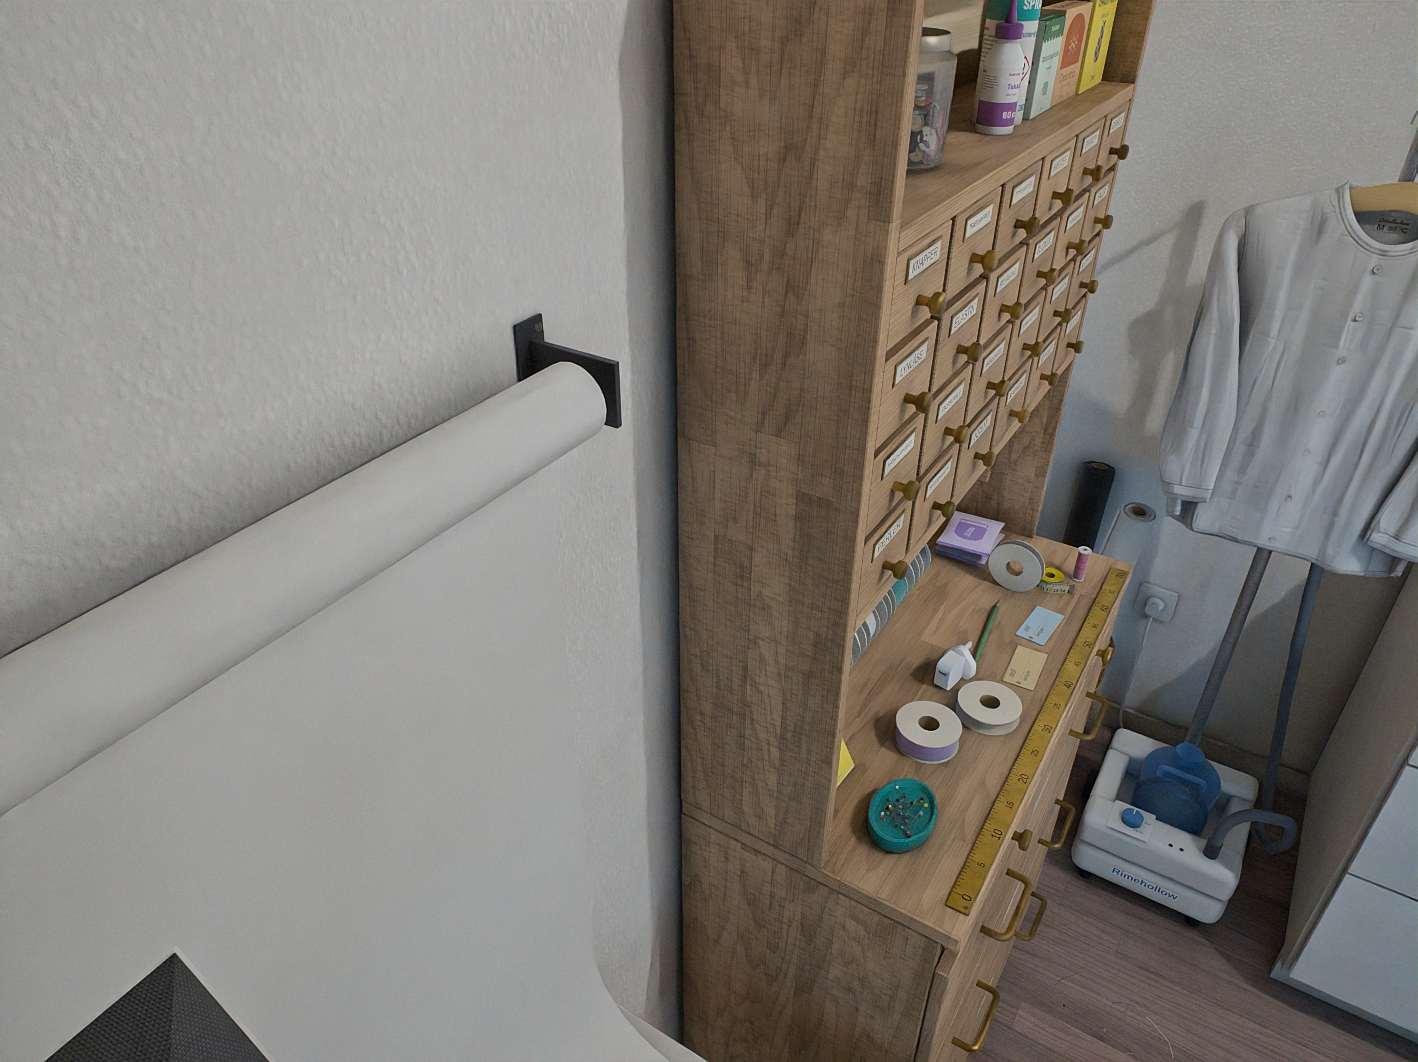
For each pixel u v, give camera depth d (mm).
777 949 1213
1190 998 1905
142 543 504
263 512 561
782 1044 1311
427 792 720
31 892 476
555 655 812
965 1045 1342
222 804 560
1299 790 2315
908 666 1378
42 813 469
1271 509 1670
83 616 438
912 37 640
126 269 456
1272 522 1682
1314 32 1668
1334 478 1600
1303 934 1798
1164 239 1940
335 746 624
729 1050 1398
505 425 602
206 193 478
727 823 1149
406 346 615
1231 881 1906
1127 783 2190
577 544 846
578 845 948
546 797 869
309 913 650
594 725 967
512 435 602
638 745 1064
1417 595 1815
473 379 675
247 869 591
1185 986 1926
